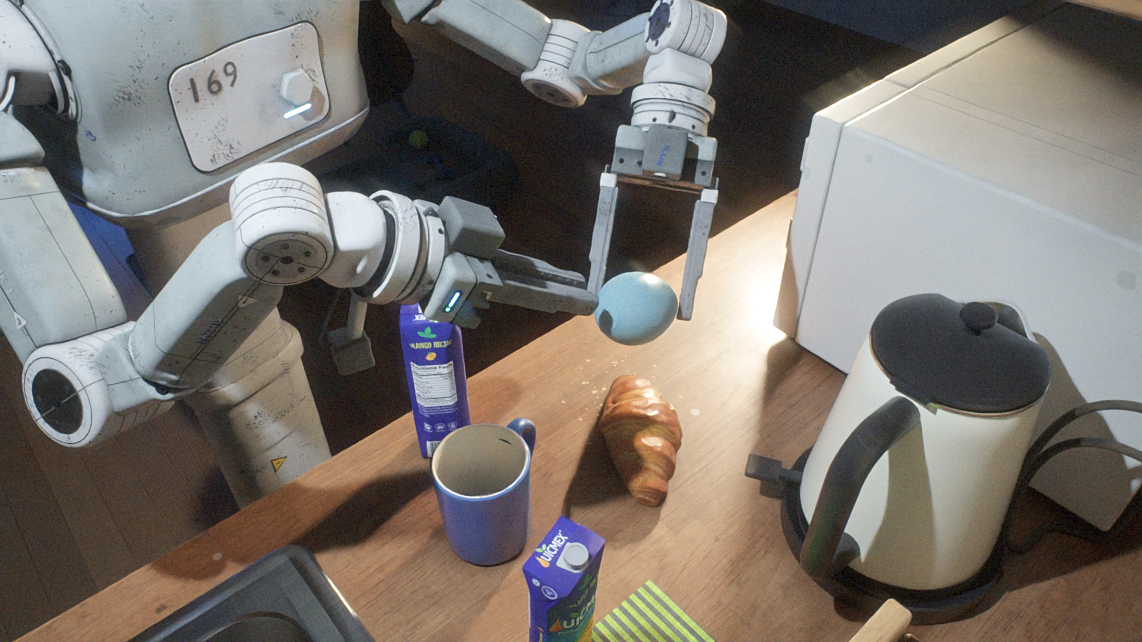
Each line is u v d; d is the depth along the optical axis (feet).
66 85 1.804
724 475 2.460
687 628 2.080
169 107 1.952
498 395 2.727
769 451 2.530
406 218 1.560
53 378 1.678
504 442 2.233
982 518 1.913
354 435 6.523
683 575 2.203
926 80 2.519
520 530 2.191
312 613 2.121
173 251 2.794
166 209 2.063
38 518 5.944
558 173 9.615
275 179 1.459
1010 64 2.599
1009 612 2.110
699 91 2.114
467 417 2.472
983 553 2.023
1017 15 2.937
